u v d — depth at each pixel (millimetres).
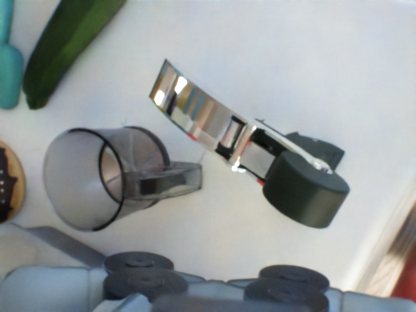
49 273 116
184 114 441
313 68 464
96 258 566
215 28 500
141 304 102
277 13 472
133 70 544
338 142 462
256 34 483
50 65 545
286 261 496
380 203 453
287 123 480
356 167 458
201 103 428
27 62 605
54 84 571
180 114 444
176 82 456
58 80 573
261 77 485
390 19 432
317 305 108
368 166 453
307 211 352
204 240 531
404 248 1297
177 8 514
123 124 558
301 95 471
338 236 471
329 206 353
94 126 574
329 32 454
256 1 479
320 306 108
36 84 560
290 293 112
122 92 553
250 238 509
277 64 477
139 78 542
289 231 491
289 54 472
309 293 114
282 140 387
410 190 565
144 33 534
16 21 605
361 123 451
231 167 398
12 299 112
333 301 117
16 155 615
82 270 119
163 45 526
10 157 601
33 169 620
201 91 414
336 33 452
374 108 445
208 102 423
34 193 624
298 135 434
